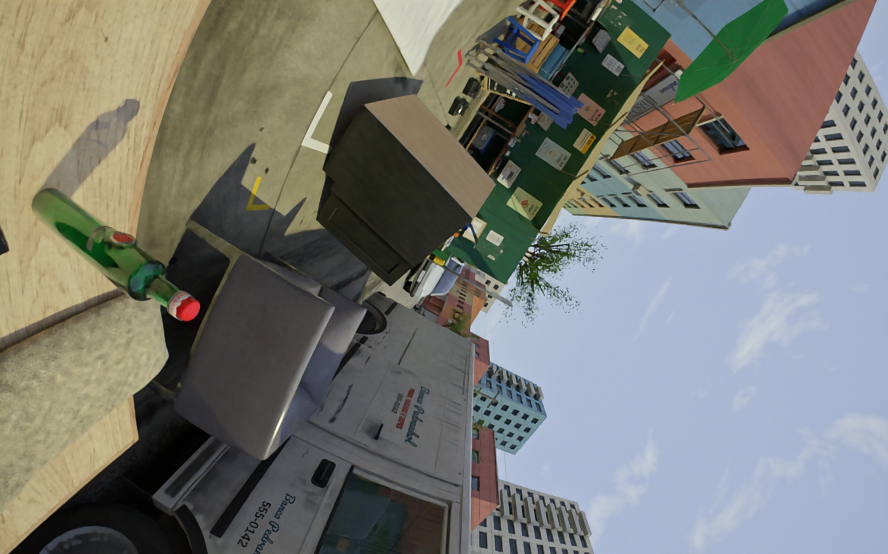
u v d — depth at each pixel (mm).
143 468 917
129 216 164
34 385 96
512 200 5598
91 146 106
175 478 833
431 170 1521
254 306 874
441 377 2946
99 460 190
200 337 811
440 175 1572
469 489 1895
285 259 1696
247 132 857
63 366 121
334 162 1509
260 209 1201
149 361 223
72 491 151
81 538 436
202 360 809
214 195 868
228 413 835
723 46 2398
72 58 65
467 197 1709
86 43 68
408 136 1471
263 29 626
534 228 5532
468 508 1741
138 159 149
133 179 153
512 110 4993
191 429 1292
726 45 2616
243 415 854
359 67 1237
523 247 5940
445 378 2973
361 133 1376
